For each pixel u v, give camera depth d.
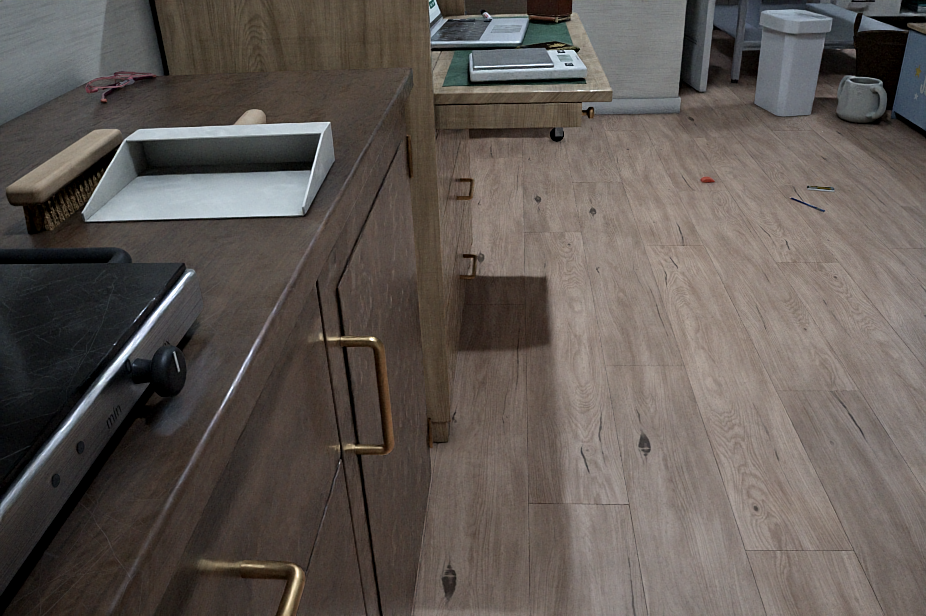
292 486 0.517
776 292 2.164
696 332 1.994
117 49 1.145
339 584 0.651
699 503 1.454
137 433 0.349
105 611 0.262
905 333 1.948
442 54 1.584
